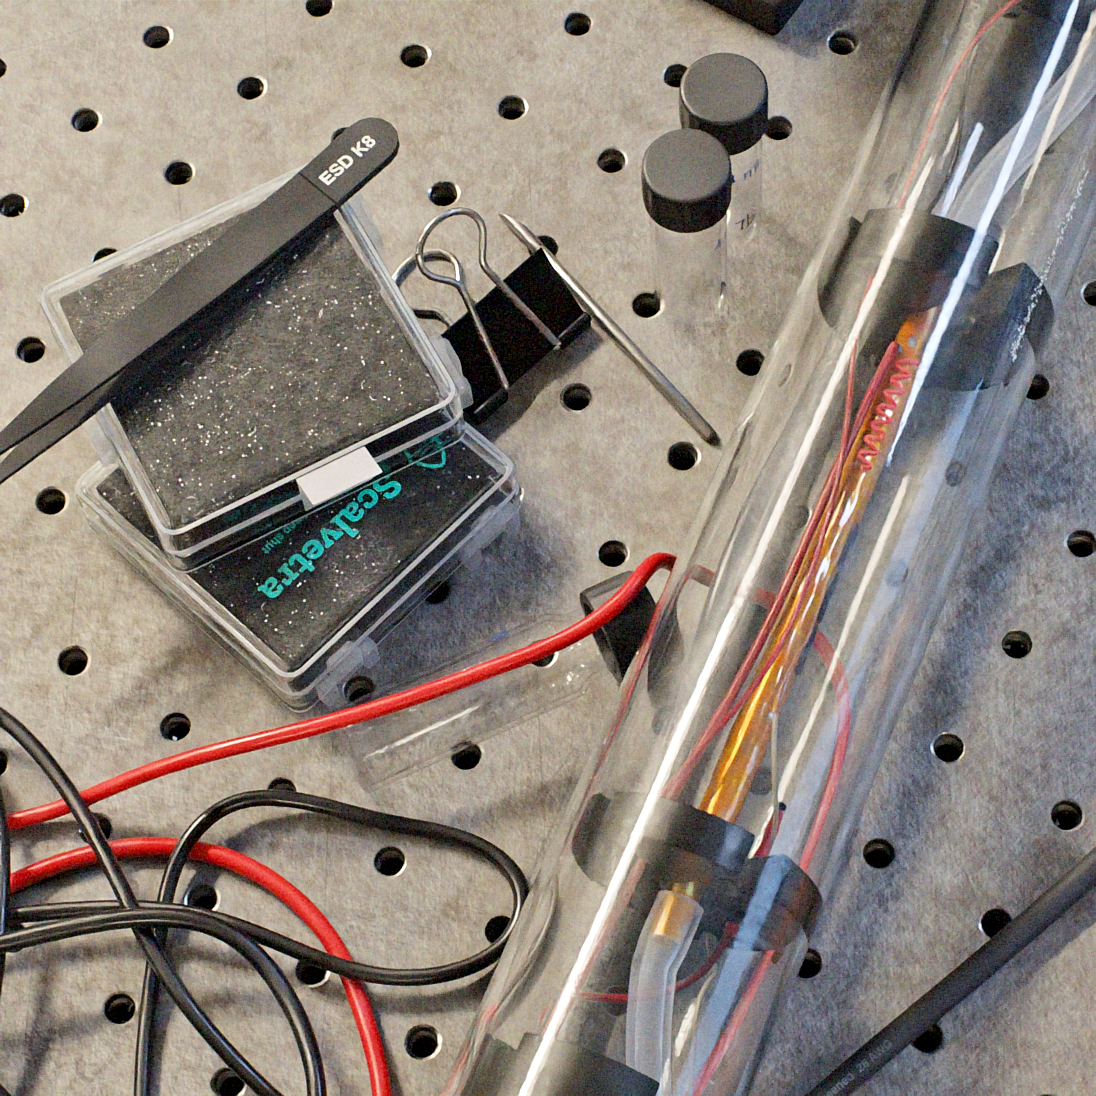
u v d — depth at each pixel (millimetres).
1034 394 605
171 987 538
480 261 588
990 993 540
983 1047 536
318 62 638
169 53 641
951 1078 534
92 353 561
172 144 631
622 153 623
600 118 627
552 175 622
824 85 628
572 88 631
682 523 585
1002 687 566
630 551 583
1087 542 583
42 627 583
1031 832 553
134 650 580
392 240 617
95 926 540
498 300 593
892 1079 534
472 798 562
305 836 561
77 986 551
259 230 575
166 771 554
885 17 634
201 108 634
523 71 634
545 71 633
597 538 585
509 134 627
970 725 563
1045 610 572
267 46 640
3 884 548
